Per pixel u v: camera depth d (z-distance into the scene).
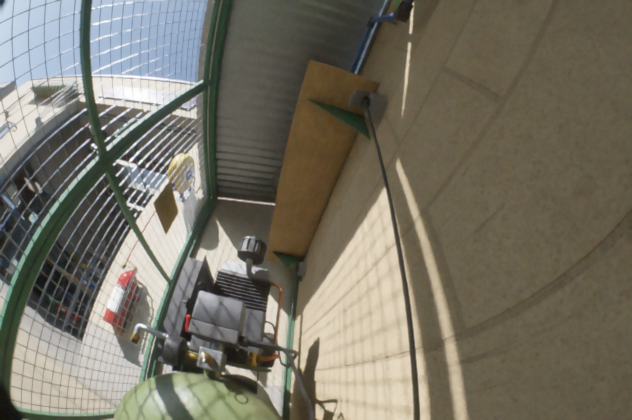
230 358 0.448
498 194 0.205
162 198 0.971
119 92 2.417
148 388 0.172
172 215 1.126
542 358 0.097
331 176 1.044
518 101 0.186
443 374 0.191
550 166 0.144
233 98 1.279
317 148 0.937
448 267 0.255
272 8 0.920
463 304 0.210
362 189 0.667
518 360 0.117
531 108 0.168
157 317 0.934
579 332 0.077
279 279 1.553
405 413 0.209
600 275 0.077
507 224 0.185
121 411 0.108
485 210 0.219
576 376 0.059
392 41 0.700
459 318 0.208
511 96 0.196
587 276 0.089
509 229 0.181
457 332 0.202
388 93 0.630
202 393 0.211
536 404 0.075
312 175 1.038
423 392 0.203
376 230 0.501
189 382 0.222
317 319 0.799
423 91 0.418
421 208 0.350
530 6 0.142
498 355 0.140
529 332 0.121
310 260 1.263
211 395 0.216
